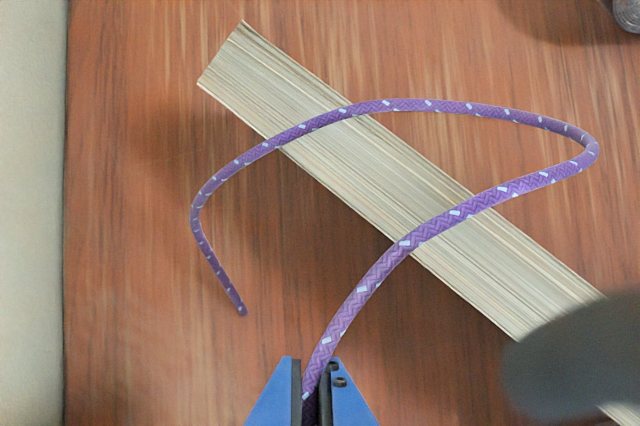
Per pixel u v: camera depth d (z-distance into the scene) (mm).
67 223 478
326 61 456
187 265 452
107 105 487
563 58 421
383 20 452
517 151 418
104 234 470
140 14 494
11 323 438
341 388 224
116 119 483
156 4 493
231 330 438
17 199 456
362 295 227
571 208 405
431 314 412
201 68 475
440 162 427
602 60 415
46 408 450
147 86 482
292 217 442
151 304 453
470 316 407
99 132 485
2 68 460
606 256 396
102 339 457
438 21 443
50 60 497
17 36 474
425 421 402
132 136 478
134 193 470
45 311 462
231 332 438
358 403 217
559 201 407
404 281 419
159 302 452
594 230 400
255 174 453
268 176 450
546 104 419
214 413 431
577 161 251
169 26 487
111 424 445
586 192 404
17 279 447
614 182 402
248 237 446
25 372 441
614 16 374
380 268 227
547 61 423
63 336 466
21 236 455
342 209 436
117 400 447
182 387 439
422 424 402
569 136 288
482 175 420
